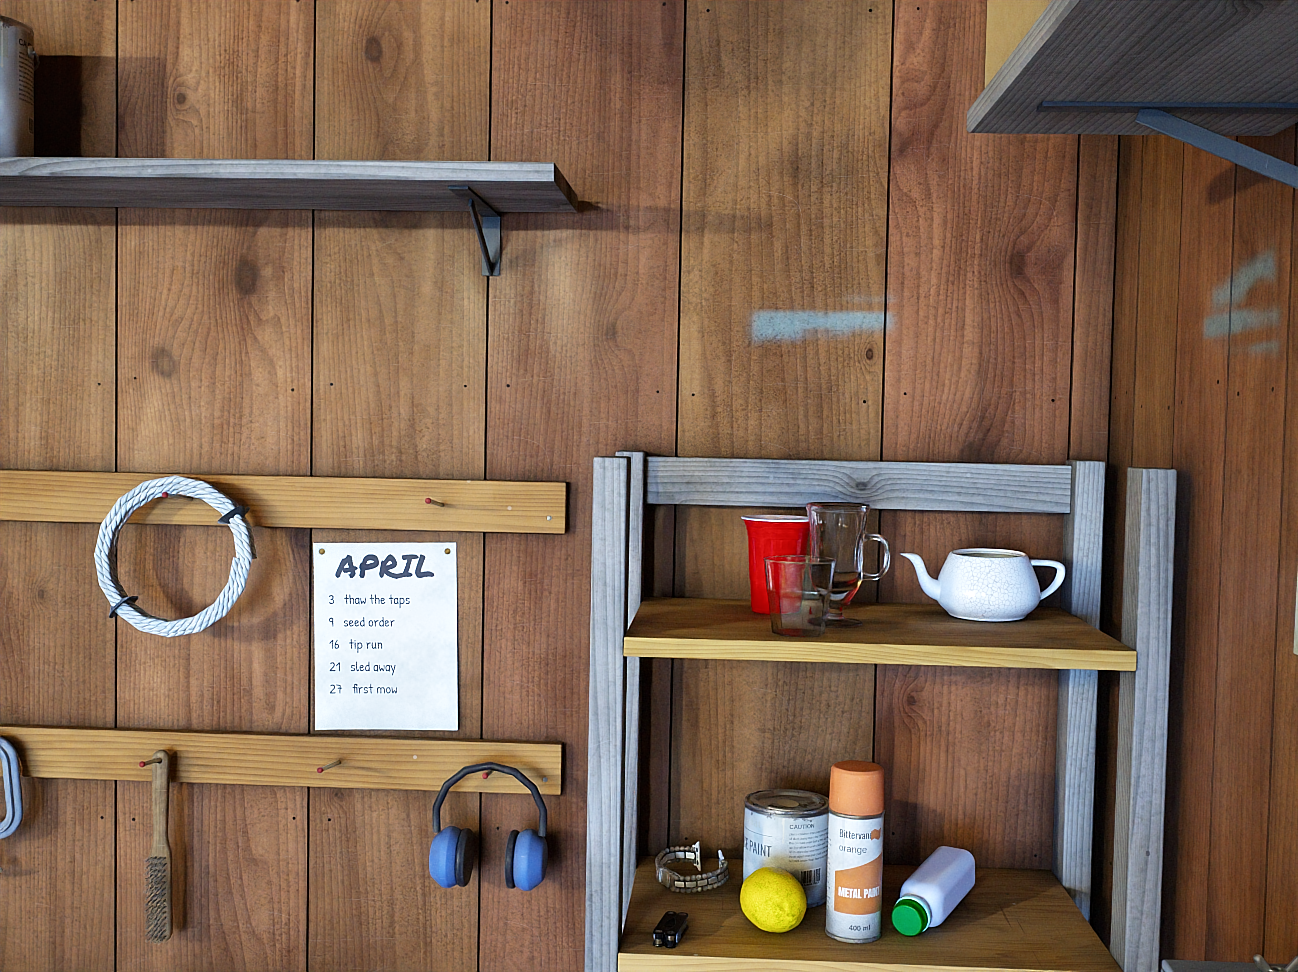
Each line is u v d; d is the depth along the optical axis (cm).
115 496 195.0
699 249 191.3
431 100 192.3
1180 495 159.0
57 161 167.0
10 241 196.3
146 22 193.9
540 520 192.0
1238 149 114.8
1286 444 129.0
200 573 197.1
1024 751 192.0
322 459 195.4
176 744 196.1
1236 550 141.1
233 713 197.7
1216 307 148.5
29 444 197.5
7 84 176.7
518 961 197.1
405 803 196.9
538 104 191.5
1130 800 155.7
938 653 155.5
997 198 188.8
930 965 157.5
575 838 195.9
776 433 191.8
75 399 196.8
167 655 197.8
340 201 183.3
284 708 197.3
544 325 192.9
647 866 190.3
